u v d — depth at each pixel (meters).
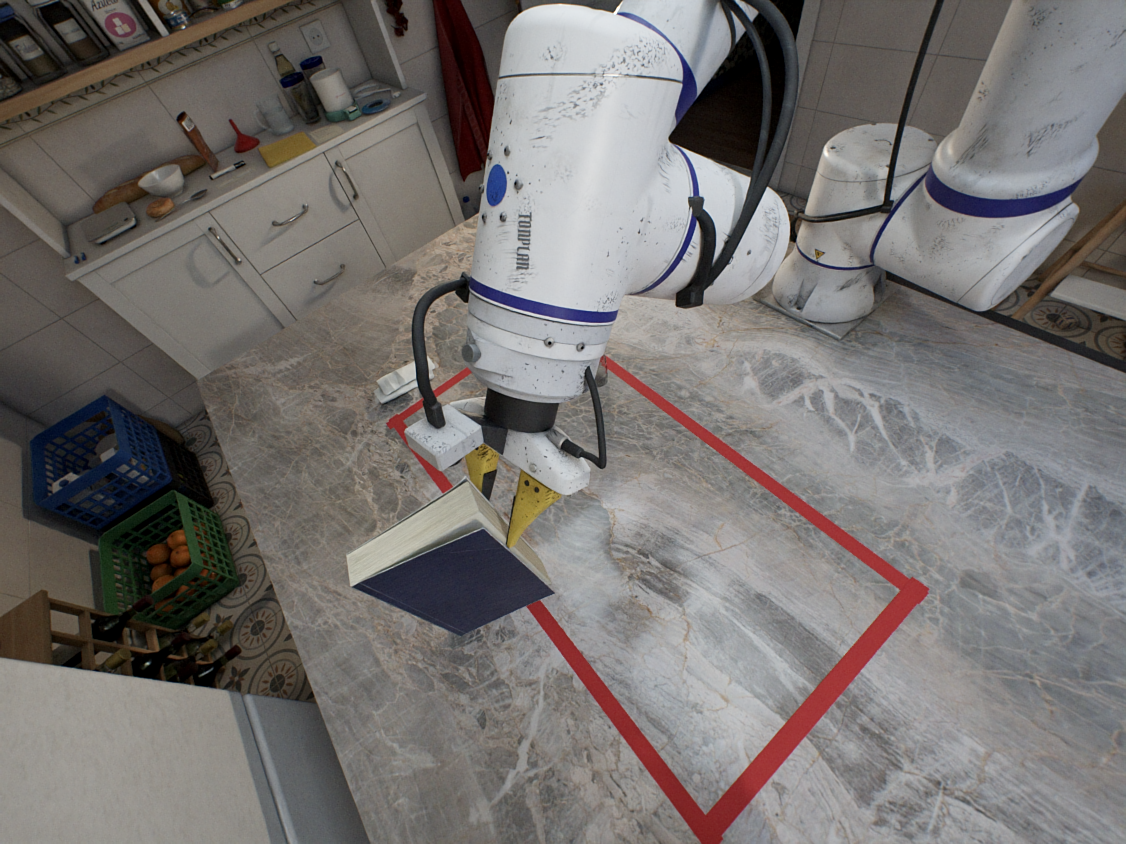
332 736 0.654
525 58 0.221
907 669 0.575
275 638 1.569
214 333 1.787
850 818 0.509
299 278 1.859
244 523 1.872
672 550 0.714
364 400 1.030
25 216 1.381
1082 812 0.479
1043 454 0.691
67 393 1.938
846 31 1.847
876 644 0.596
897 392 0.795
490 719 0.629
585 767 0.580
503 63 0.236
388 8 1.837
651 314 1.016
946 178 0.594
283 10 1.686
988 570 0.619
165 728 0.604
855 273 0.823
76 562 1.602
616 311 0.291
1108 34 0.427
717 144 2.858
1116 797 0.481
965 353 0.814
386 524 0.836
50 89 1.275
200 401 2.295
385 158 1.810
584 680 0.635
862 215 0.715
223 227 1.605
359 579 0.338
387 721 0.652
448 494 0.356
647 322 1.004
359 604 0.759
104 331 1.897
